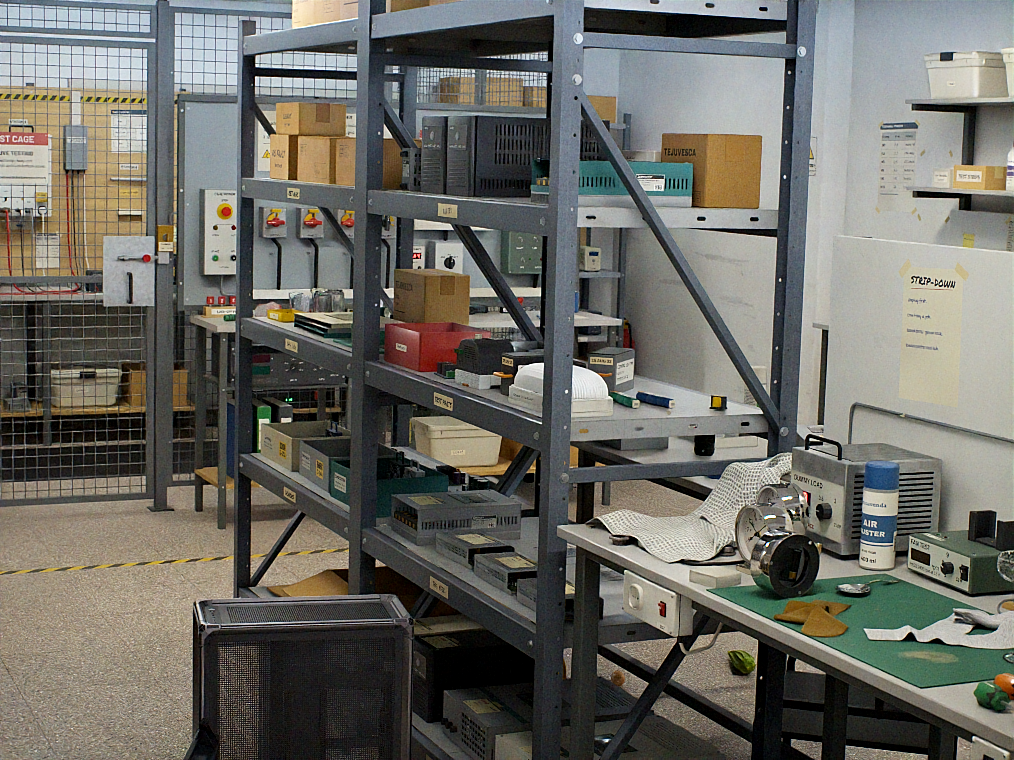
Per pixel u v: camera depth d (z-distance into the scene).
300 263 7.990
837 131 8.880
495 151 4.242
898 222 8.565
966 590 3.188
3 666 5.502
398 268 6.093
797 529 3.475
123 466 8.899
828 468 3.477
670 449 5.119
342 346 5.071
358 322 4.785
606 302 11.283
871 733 4.233
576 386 3.846
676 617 3.261
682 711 5.253
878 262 3.740
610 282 11.276
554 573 3.761
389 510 4.966
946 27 8.191
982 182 7.578
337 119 5.607
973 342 3.466
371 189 4.704
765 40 9.585
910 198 8.472
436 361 4.555
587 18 4.286
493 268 4.884
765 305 9.659
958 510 3.522
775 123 9.520
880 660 2.759
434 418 8.230
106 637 5.858
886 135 8.630
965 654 2.804
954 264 3.513
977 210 8.030
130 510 7.871
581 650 3.685
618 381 4.223
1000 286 3.389
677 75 10.456
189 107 7.697
